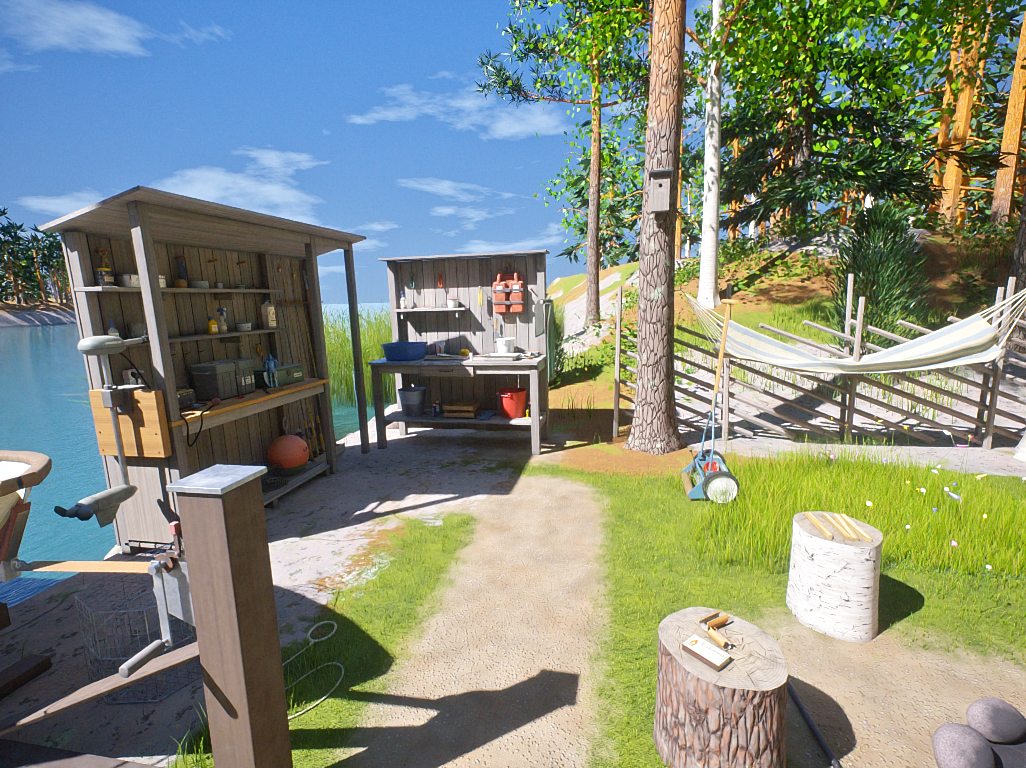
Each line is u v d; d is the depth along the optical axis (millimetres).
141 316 3009
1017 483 3519
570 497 3496
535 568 2600
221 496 1152
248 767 1275
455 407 4682
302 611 2311
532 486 3721
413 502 3499
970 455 4126
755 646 1468
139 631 2222
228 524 1168
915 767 1496
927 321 6815
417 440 5046
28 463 1802
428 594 2404
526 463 4239
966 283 7321
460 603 2324
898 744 1568
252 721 1255
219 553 1178
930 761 1514
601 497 3480
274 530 3145
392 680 1871
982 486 3217
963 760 1398
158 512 2792
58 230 2604
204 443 3452
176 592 1245
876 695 1751
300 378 3924
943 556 2570
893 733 1606
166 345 2641
